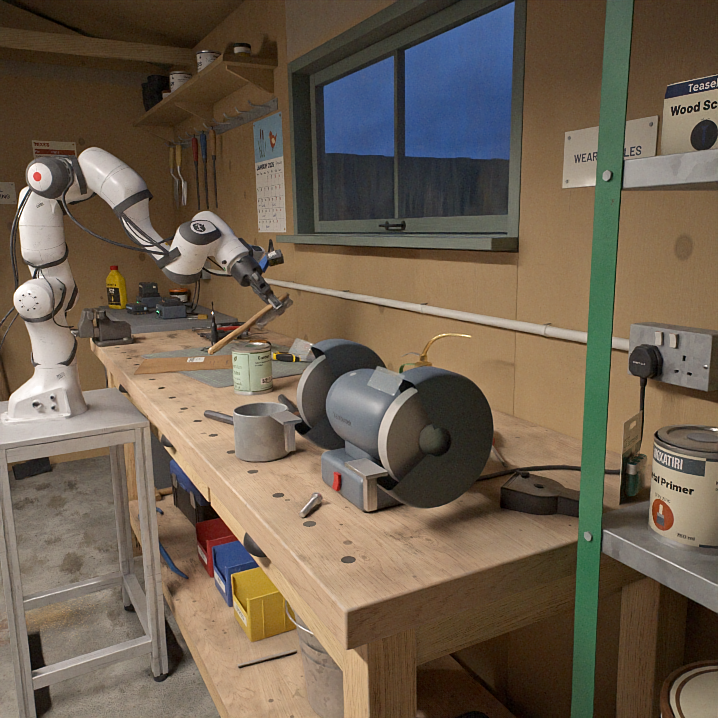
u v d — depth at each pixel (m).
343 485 1.026
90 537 2.960
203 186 3.386
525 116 1.345
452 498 0.933
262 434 1.197
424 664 1.682
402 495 0.892
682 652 1.108
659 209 1.101
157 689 1.982
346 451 1.074
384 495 0.990
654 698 1.092
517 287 1.419
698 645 1.130
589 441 0.801
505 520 0.956
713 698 0.842
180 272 1.797
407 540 0.901
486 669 1.673
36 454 1.742
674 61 1.053
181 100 3.002
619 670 1.145
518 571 0.855
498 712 1.517
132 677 2.038
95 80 3.677
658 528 0.771
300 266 2.420
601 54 1.170
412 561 0.845
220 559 2.062
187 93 2.849
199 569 2.166
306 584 0.837
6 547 1.750
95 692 1.978
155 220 3.937
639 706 1.116
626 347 1.162
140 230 1.763
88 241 3.790
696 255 1.053
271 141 2.529
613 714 1.316
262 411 1.287
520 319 1.421
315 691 1.500
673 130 0.699
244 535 1.181
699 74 1.019
